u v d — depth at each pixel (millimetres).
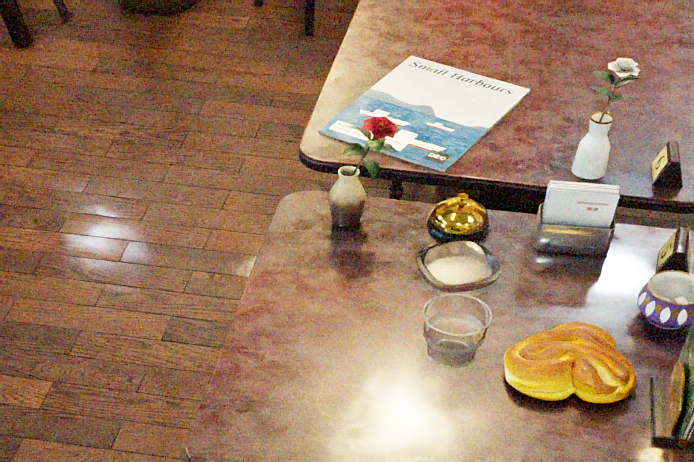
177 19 3371
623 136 1953
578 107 2014
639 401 1510
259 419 1470
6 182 2783
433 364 1549
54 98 3053
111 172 2823
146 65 3184
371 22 2211
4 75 3128
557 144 1931
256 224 2691
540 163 1890
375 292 1651
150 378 2325
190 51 3243
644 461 1436
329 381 1522
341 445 1442
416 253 1716
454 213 1716
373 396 1504
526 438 1459
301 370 1535
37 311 2458
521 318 1619
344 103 2004
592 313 1631
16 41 3225
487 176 1860
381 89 2028
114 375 2328
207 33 3318
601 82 2076
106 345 2390
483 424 1474
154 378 2325
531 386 1488
